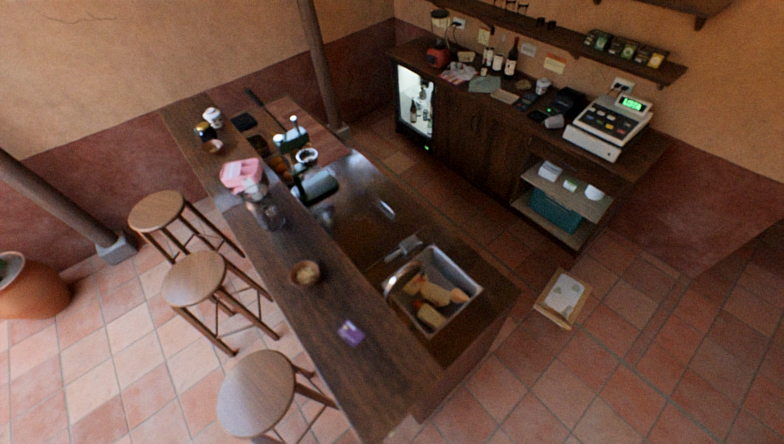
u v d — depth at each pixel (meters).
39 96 1.951
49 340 2.244
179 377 2.053
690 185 1.994
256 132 2.139
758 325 2.094
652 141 1.935
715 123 1.740
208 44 2.363
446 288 1.553
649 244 2.423
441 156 3.068
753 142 1.661
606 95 1.949
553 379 1.949
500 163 2.495
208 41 2.352
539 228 2.598
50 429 1.903
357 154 1.951
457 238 1.532
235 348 2.152
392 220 1.602
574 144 1.949
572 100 2.056
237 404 1.271
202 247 2.686
